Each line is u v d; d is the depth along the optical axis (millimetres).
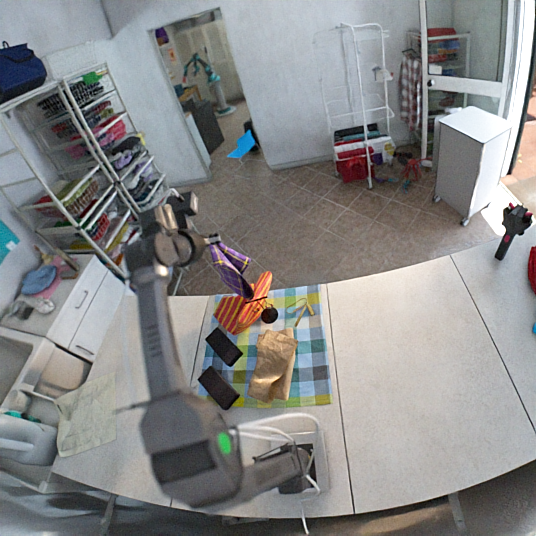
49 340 678
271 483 189
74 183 1151
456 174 1933
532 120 3253
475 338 522
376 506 244
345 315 655
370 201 2482
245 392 476
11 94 681
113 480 241
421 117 2539
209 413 183
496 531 184
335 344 583
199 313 686
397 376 484
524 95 1963
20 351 646
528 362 425
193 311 692
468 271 701
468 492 376
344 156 2465
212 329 637
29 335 610
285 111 2837
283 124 2913
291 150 3097
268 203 2668
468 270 704
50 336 675
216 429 172
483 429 332
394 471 299
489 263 704
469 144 1700
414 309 636
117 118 1467
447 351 512
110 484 232
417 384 458
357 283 744
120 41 2151
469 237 1893
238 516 242
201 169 3076
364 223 2248
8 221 891
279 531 311
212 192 2965
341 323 635
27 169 1095
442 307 622
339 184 2783
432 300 648
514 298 583
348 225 2257
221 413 424
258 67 2552
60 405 362
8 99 677
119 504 310
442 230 2018
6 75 645
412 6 2410
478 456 288
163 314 246
